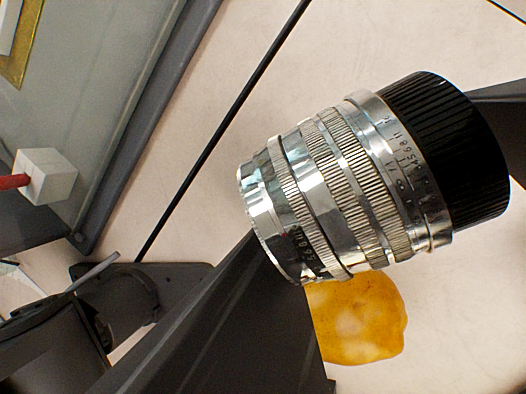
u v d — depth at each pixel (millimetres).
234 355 55
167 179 251
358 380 233
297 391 61
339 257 60
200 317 54
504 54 149
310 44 183
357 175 53
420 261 192
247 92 210
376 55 171
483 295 183
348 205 54
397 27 163
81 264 317
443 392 209
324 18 176
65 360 173
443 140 51
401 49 165
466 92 57
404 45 164
